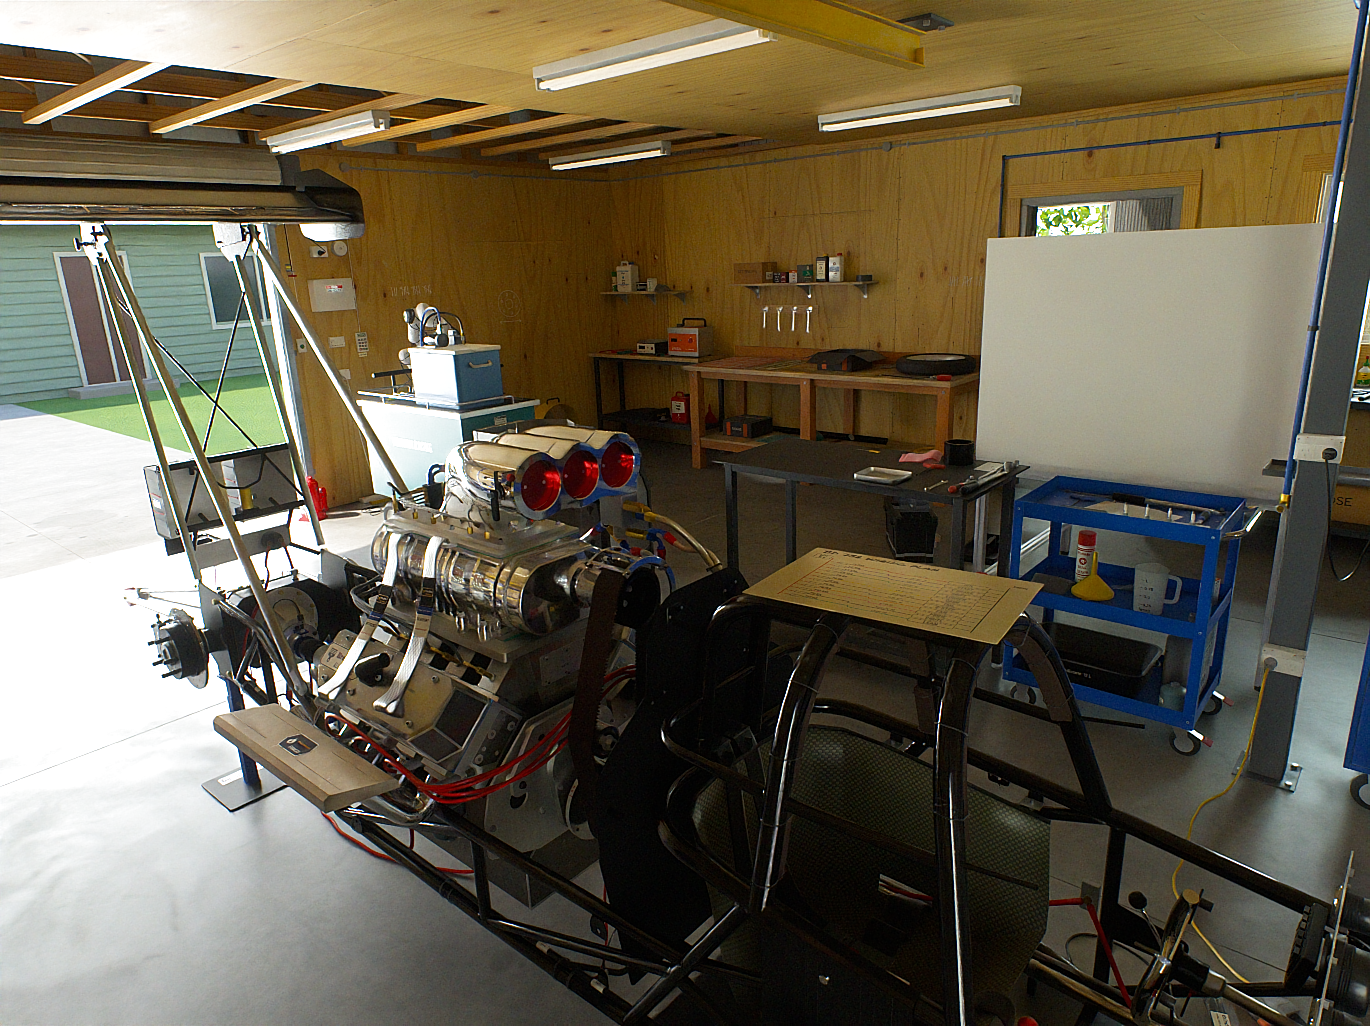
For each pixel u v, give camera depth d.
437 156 7.183
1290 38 3.859
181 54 3.361
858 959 1.264
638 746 1.653
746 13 2.610
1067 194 5.868
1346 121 2.472
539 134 7.915
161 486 2.985
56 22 2.886
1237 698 3.502
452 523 2.135
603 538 3.903
